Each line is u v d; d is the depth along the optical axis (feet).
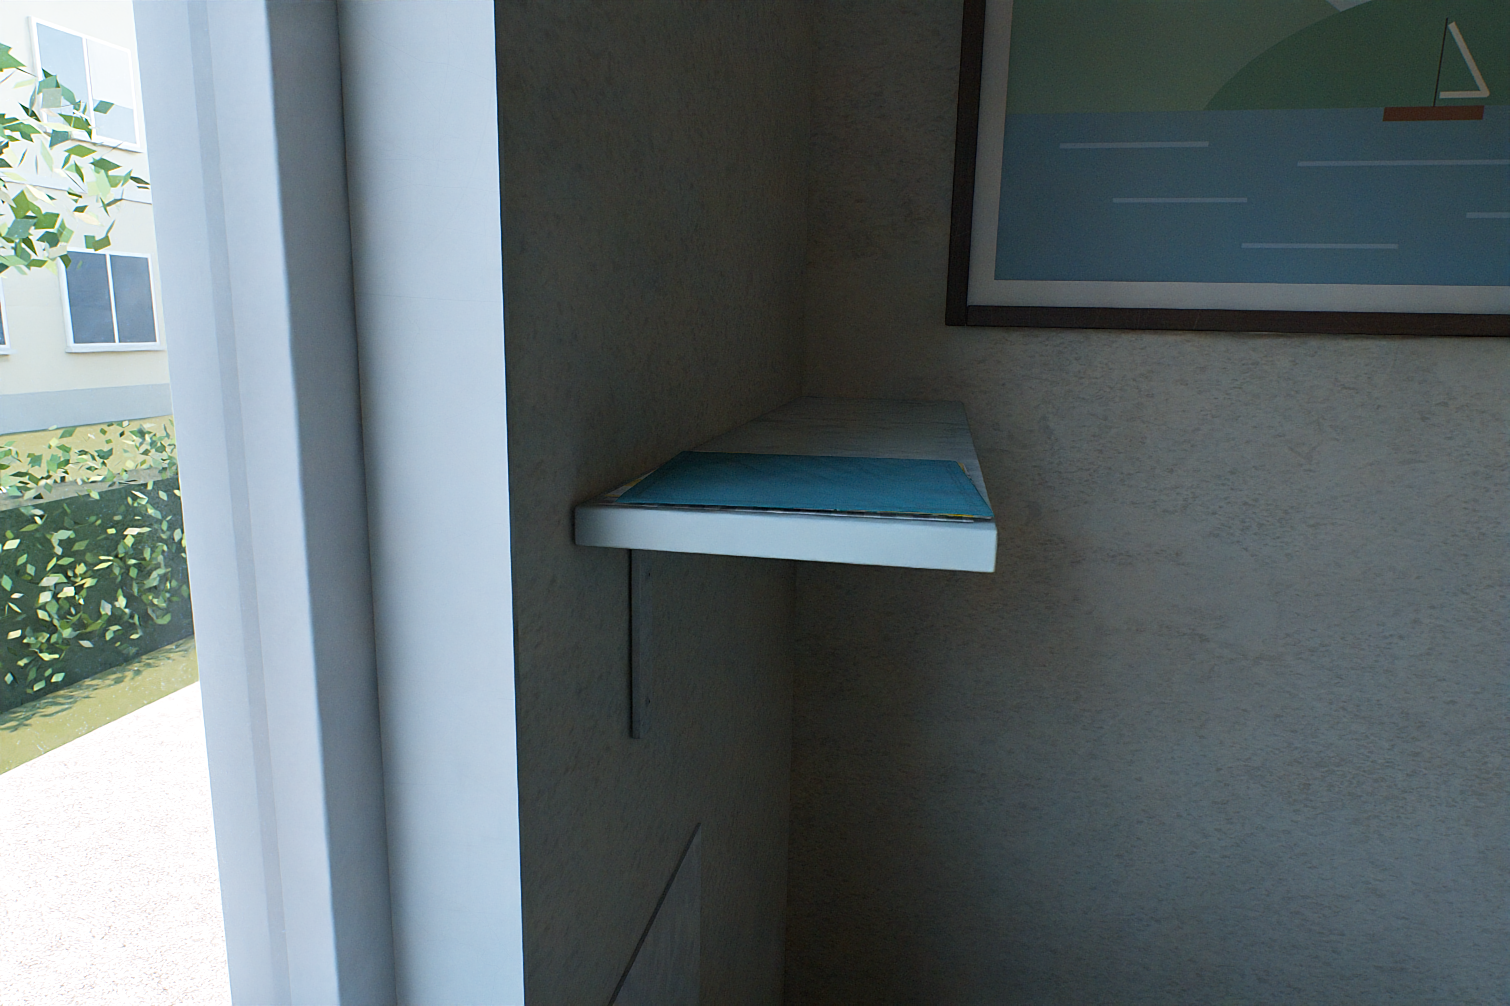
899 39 3.663
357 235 1.253
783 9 3.070
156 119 1.131
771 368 3.232
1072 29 3.506
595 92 1.508
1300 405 3.636
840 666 4.187
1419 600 3.686
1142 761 4.010
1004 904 4.250
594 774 1.689
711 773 2.656
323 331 1.210
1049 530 3.904
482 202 1.212
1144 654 3.925
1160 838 4.058
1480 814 3.791
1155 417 3.744
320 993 1.333
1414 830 3.852
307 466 1.195
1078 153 3.581
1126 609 3.905
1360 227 3.449
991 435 3.877
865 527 1.410
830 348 3.935
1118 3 3.462
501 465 1.276
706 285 2.283
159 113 1.128
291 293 1.147
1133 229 3.594
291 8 1.119
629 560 1.817
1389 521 3.653
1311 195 3.460
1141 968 4.184
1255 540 3.759
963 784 4.181
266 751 1.273
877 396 3.935
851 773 4.272
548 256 1.366
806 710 4.256
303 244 1.163
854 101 3.736
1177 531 3.809
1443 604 3.672
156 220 1.156
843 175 3.796
